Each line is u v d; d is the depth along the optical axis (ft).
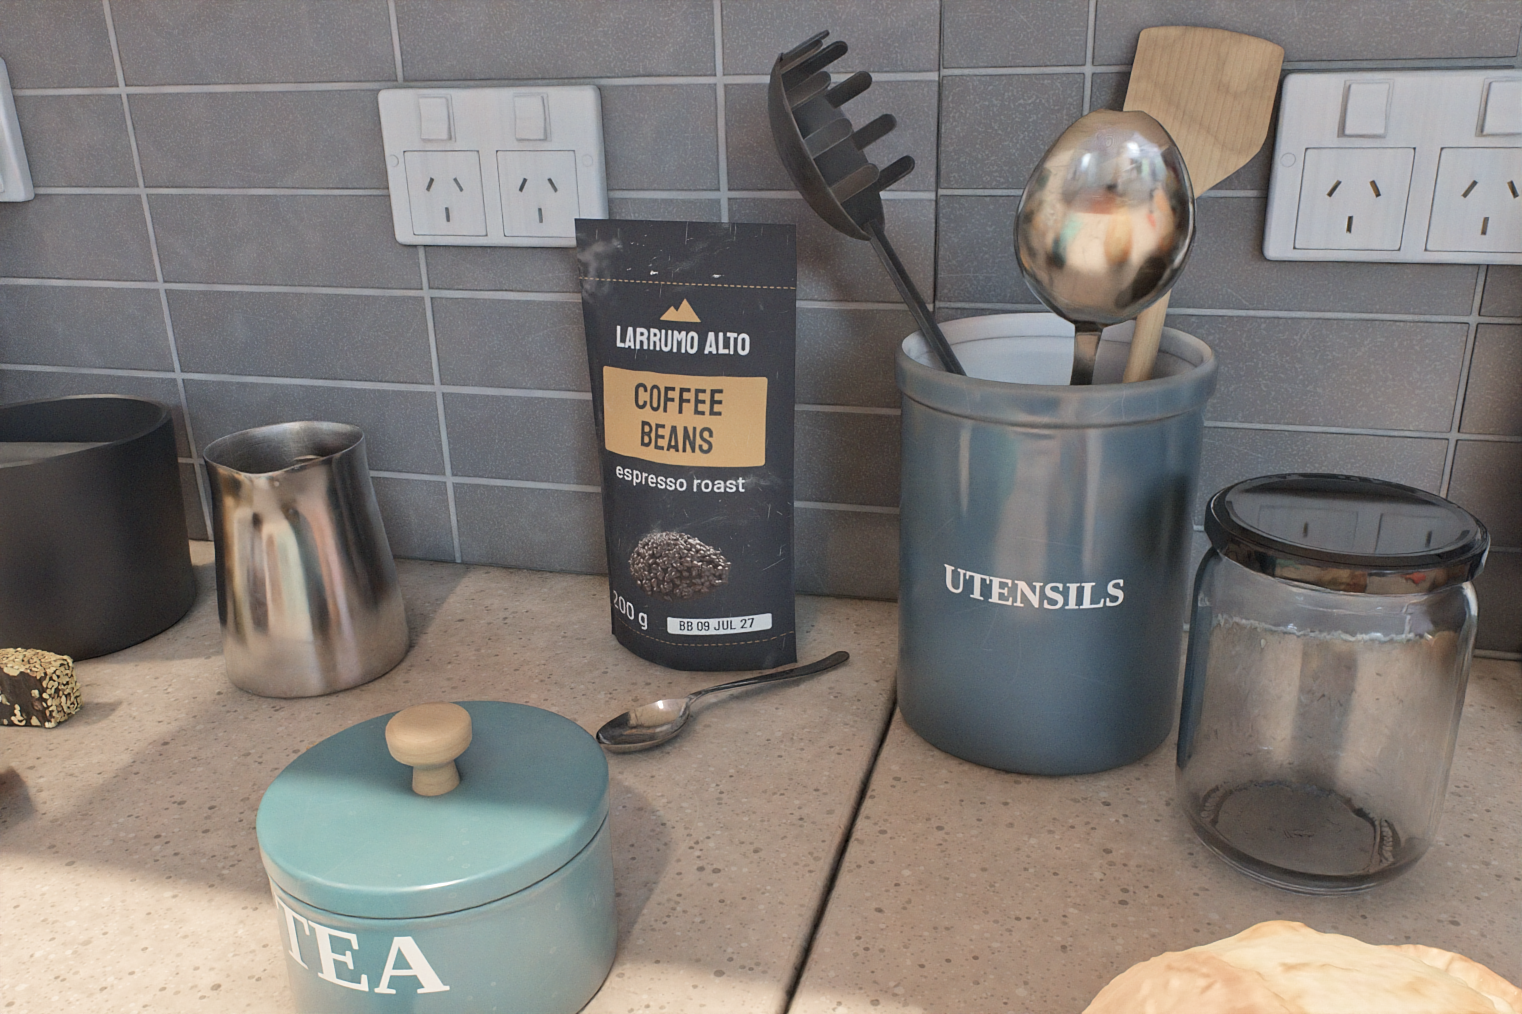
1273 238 1.803
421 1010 1.207
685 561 1.912
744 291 1.812
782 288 1.795
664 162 2.030
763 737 1.799
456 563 2.417
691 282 1.838
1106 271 1.343
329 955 1.203
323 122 2.164
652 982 1.345
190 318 2.377
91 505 2.000
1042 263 1.372
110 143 2.290
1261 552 1.318
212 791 1.710
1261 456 1.942
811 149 1.645
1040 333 1.849
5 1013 1.330
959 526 1.609
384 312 2.262
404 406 2.320
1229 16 1.745
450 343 2.249
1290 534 1.335
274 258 2.284
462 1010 1.214
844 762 1.732
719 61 1.951
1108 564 1.571
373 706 1.913
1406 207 1.748
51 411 2.273
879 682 1.938
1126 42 1.791
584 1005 1.310
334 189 2.203
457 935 1.184
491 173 2.085
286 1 2.105
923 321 1.743
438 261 2.198
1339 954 0.933
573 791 1.294
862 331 2.041
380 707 1.910
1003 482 1.552
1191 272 1.876
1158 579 1.613
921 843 1.558
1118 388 1.482
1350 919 1.406
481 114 2.054
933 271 1.977
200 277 2.340
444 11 2.039
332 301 2.283
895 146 1.925
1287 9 1.724
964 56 1.855
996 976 1.339
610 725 1.795
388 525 2.423
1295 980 0.896
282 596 1.888
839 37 1.891
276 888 1.223
